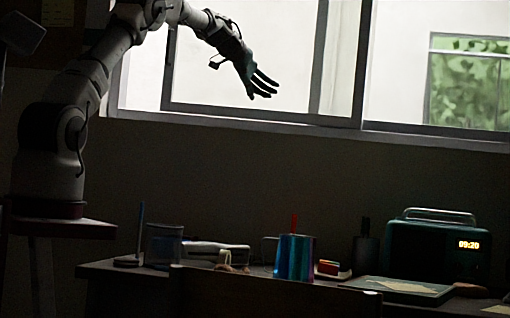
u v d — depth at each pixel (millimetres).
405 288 2610
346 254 3206
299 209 3245
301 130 3330
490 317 2430
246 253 2950
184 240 3106
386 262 2946
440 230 2926
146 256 3014
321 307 2062
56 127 2463
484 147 3208
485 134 3249
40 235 2347
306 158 3250
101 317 2687
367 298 2013
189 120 3409
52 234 2360
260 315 2106
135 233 3351
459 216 2955
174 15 2867
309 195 3241
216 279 2135
